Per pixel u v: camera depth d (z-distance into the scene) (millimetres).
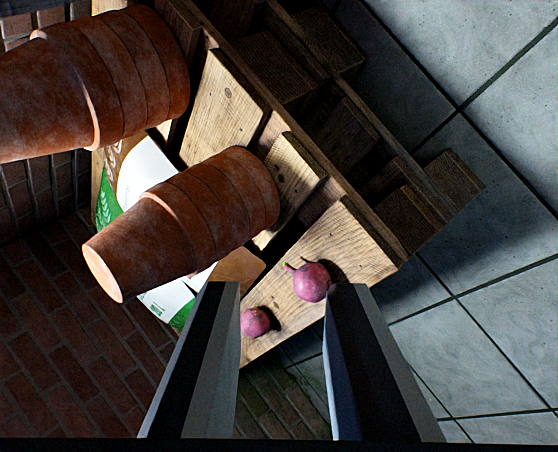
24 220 1622
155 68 770
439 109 828
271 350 1882
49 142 721
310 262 801
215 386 64
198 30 767
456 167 827
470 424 1208
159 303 1365
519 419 1073
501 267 900
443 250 981
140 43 755
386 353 73
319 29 849
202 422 57
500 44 707
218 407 66
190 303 1303
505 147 778
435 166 807
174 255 694
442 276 1019
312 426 1809
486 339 1020
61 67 694
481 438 1204
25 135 689
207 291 96
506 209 832
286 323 1032
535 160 754
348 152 837
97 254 653
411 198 763
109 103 731
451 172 816
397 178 787
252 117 754
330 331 94
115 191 1118
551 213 781
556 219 780
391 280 1146
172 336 1756
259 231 816
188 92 837
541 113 714
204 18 776
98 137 761
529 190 788
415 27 787
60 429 1502
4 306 1593
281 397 1813
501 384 1056
